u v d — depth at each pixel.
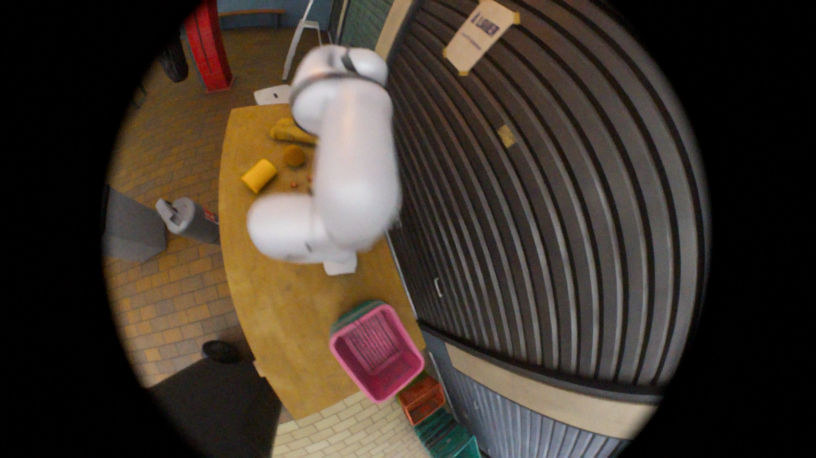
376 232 0.128
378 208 0.102
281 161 0.534
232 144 0.420
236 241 0.389
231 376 0.381
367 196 0.093
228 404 0.232
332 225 0.108
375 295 0.607
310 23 0.807
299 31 0.796
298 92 0.096
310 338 0.440
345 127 0.096
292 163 0.522
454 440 0.651
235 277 0.362
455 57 0.412
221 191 0.380
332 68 0.099
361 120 0.101
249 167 0.456
